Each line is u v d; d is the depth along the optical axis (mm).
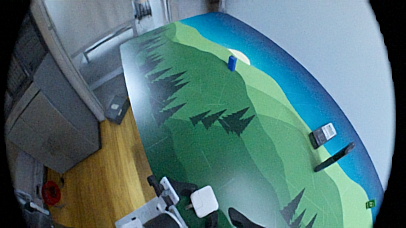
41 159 579
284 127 334
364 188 185
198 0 1020
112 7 860
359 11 139
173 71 454
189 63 475
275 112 360
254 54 513
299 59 501
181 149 311
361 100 256
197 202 226
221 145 314
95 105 1106
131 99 394
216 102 380
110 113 1187
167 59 494
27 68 268
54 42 496
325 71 393
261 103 377
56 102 551
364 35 161
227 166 288
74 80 797
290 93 401
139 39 612
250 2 590
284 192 247
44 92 431
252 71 453
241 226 172
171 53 515
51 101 496
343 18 218
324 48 357
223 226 223
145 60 500
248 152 303
